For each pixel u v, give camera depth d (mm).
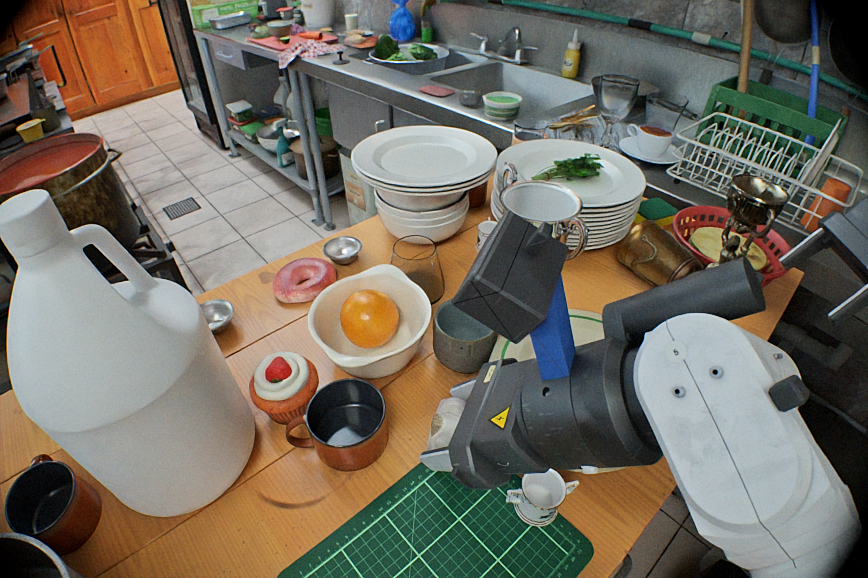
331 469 438
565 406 277
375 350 546
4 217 230
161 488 349
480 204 815
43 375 259
